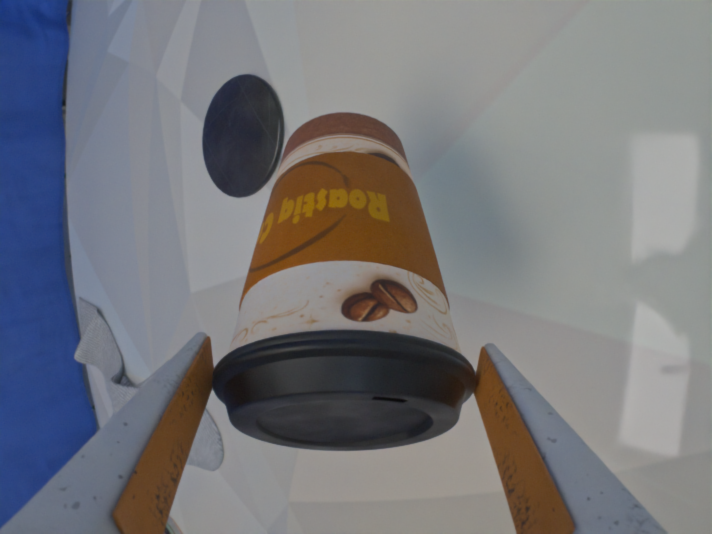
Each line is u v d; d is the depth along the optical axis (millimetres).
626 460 225
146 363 525
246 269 389
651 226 208
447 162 271
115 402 542
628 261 217
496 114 249
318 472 371
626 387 223
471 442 284
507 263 258
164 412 112
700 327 196
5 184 561
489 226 261
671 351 207
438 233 281
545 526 90
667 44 187
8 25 533
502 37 239
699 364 198
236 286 400
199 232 423
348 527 360
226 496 465
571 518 83
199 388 138
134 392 530
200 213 419
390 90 287
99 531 72
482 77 250
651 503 216
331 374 123
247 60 360
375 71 291
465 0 248
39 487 610
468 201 267
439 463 300
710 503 195
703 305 195
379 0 281
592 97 216
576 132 224
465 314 277
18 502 576
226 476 457
